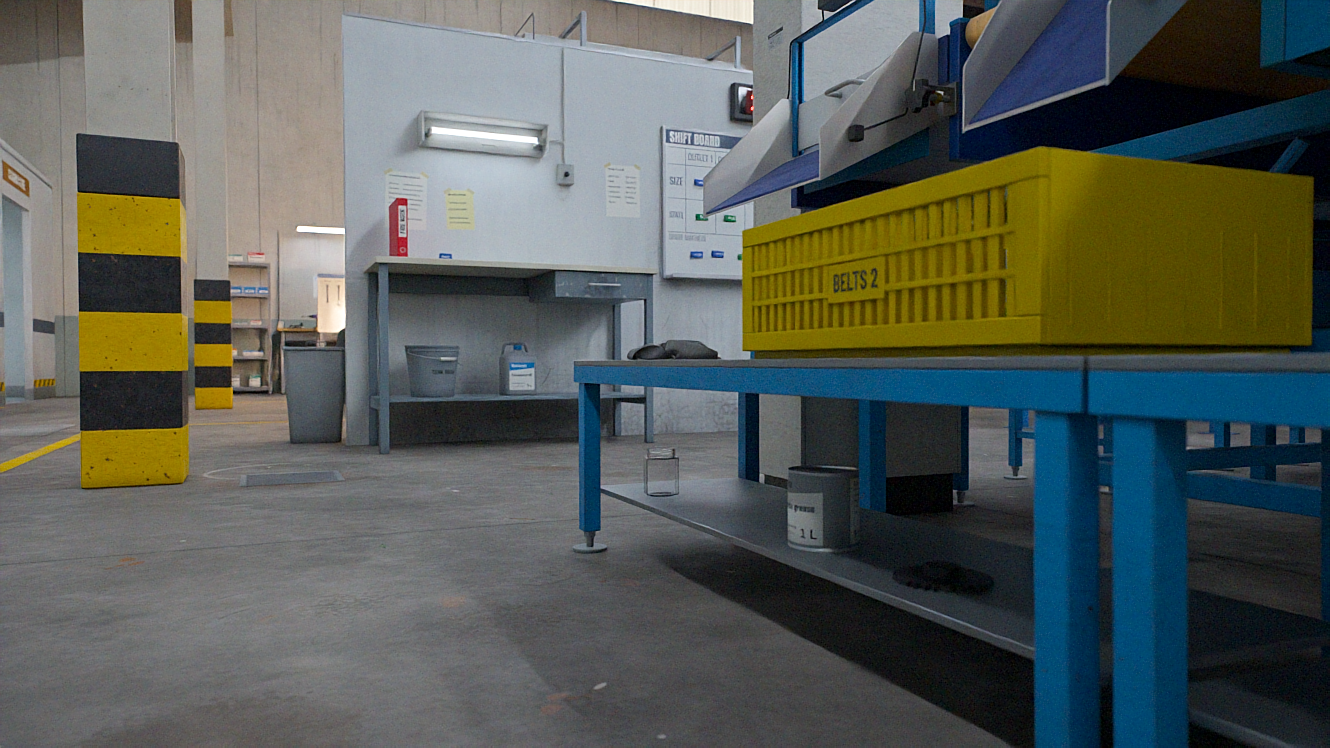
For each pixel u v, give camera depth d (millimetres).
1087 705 837
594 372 1982
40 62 12041
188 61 12709
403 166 4870
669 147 5461
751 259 1404
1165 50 1766
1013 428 3343
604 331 5333
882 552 1374
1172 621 757
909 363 1016
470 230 5015
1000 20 1378
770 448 2552
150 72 3245
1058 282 895
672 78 5490
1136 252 937
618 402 5298
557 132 5207
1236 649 919
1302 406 637
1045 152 886
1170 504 755
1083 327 909
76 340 12219
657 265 5464
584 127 5271
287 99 13210
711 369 1464
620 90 5358
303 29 13288
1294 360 642
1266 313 1017
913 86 1734
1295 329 1037
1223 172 987
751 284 1405
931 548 1404
